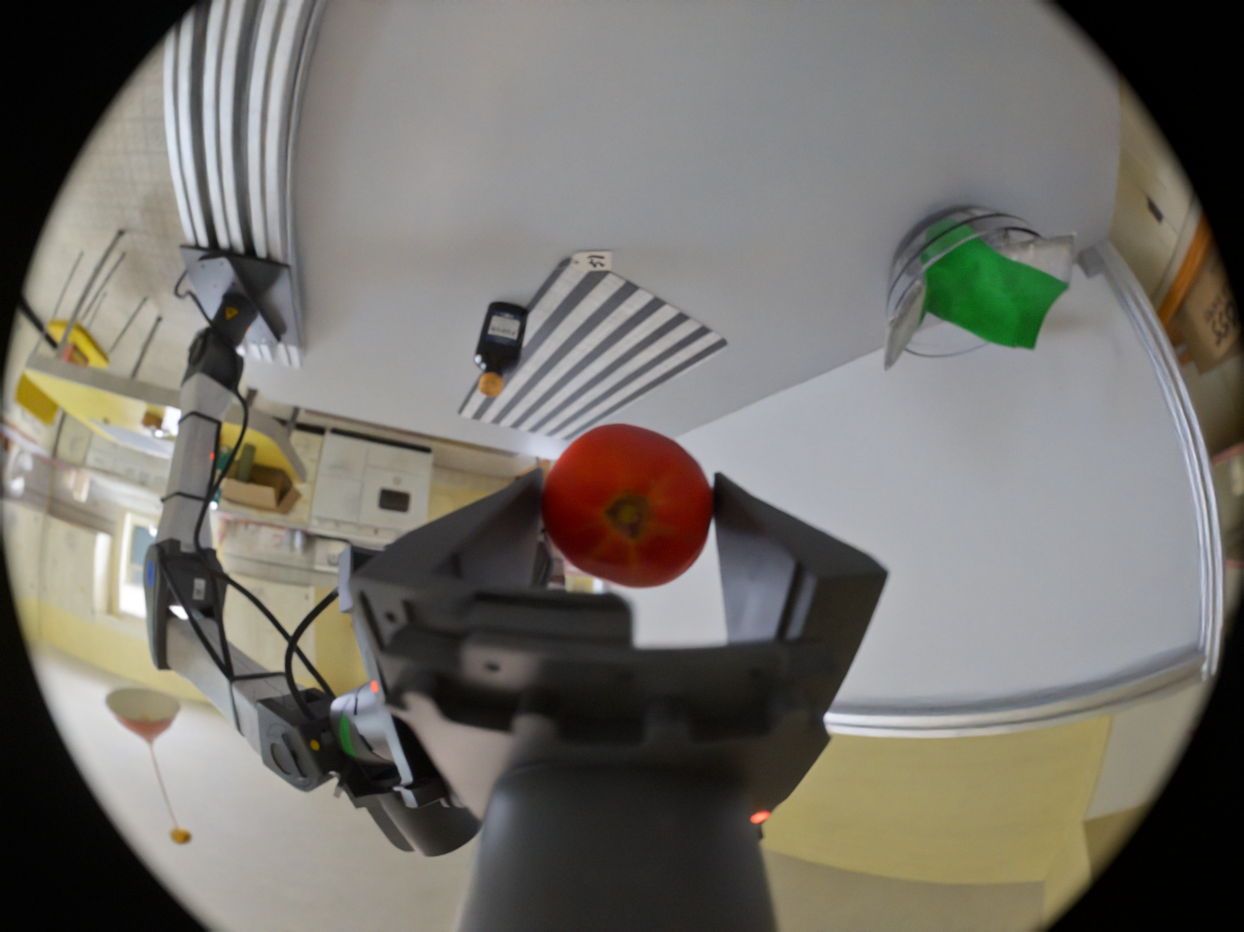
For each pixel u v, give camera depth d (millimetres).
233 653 156
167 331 864
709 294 464
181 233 485
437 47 132
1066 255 137
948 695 342
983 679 305
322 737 130
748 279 432
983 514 375
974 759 549
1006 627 302
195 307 852
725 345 578
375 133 192
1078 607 208
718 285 447
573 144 252
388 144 208
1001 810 357
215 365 231
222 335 249
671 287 453
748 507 102
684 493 115
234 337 265
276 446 871
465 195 291
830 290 435
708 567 809
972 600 361
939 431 455
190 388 201
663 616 888
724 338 562
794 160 256
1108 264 147
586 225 351
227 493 884
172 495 167
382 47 113
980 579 359
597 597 59
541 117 221
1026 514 315
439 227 324
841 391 618
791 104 197
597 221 346
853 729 423
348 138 184
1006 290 227
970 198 225
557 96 202
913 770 705
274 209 194
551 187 298
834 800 875
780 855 893
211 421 224
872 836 677
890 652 448
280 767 104
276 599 1933
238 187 150
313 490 2209
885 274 385
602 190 307
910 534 473
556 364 622
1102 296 184
